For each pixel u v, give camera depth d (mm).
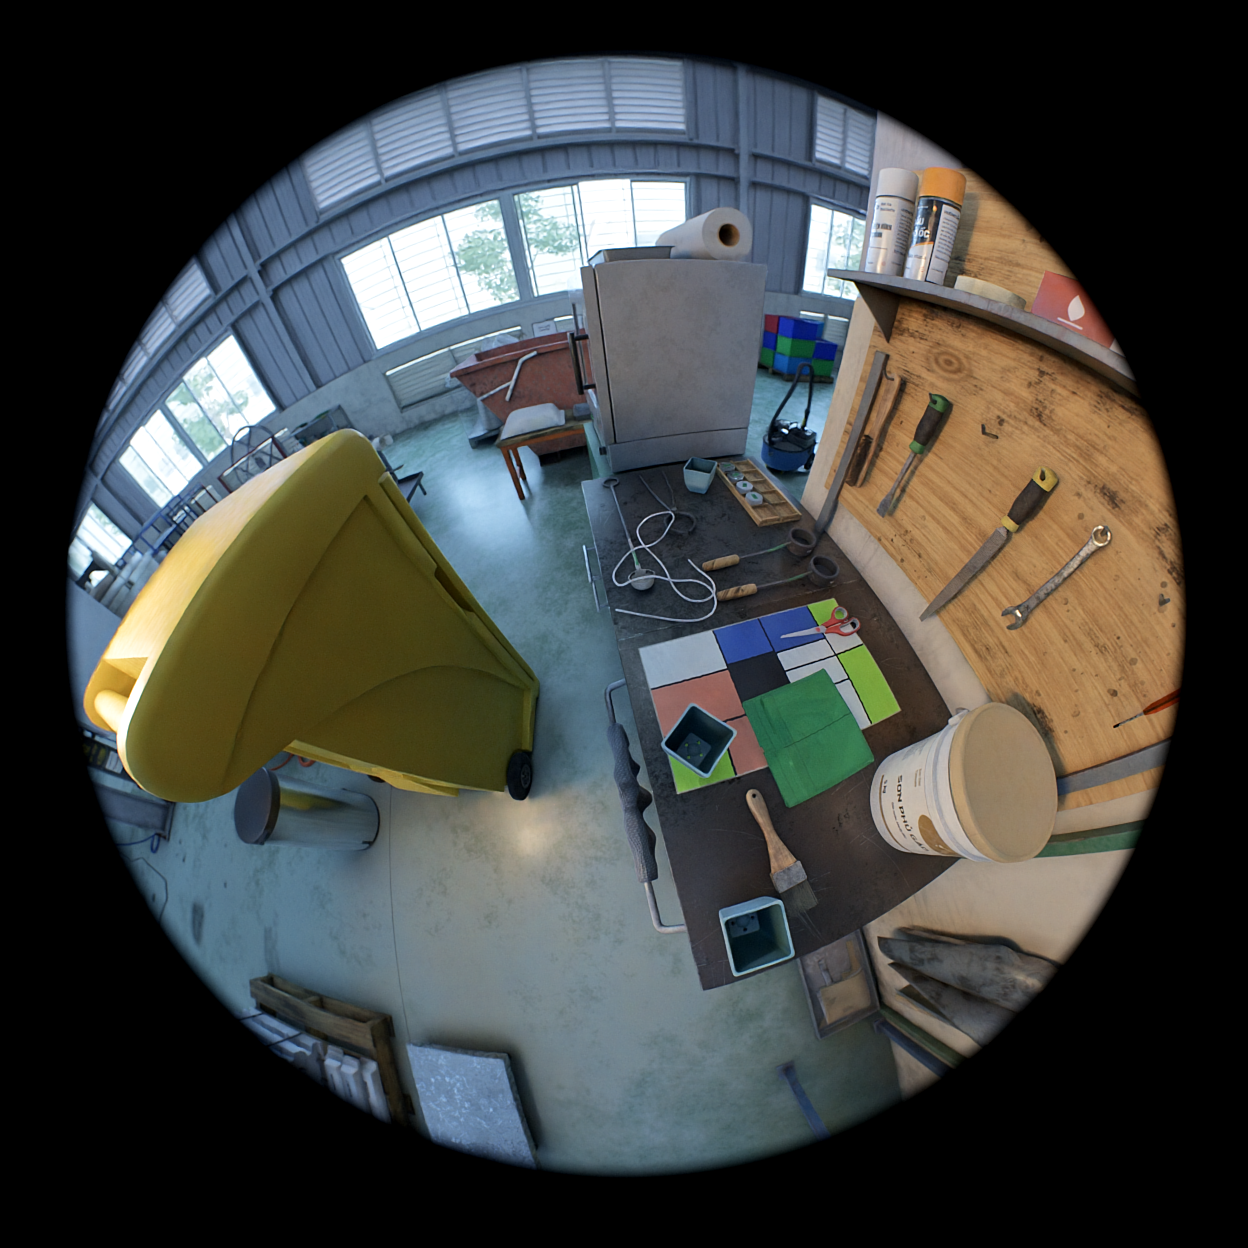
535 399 2266
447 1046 501
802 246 3130
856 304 416
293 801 726
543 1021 641
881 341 400
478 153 1566
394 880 959
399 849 1047
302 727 339
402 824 1117
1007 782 214
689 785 484
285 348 2677
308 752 772
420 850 1051
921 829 288
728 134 1661
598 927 877
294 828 688
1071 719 208
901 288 233
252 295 1751
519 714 1285
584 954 813
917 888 308
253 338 2242
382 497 542
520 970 770
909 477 471
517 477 2337
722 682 586
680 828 445
